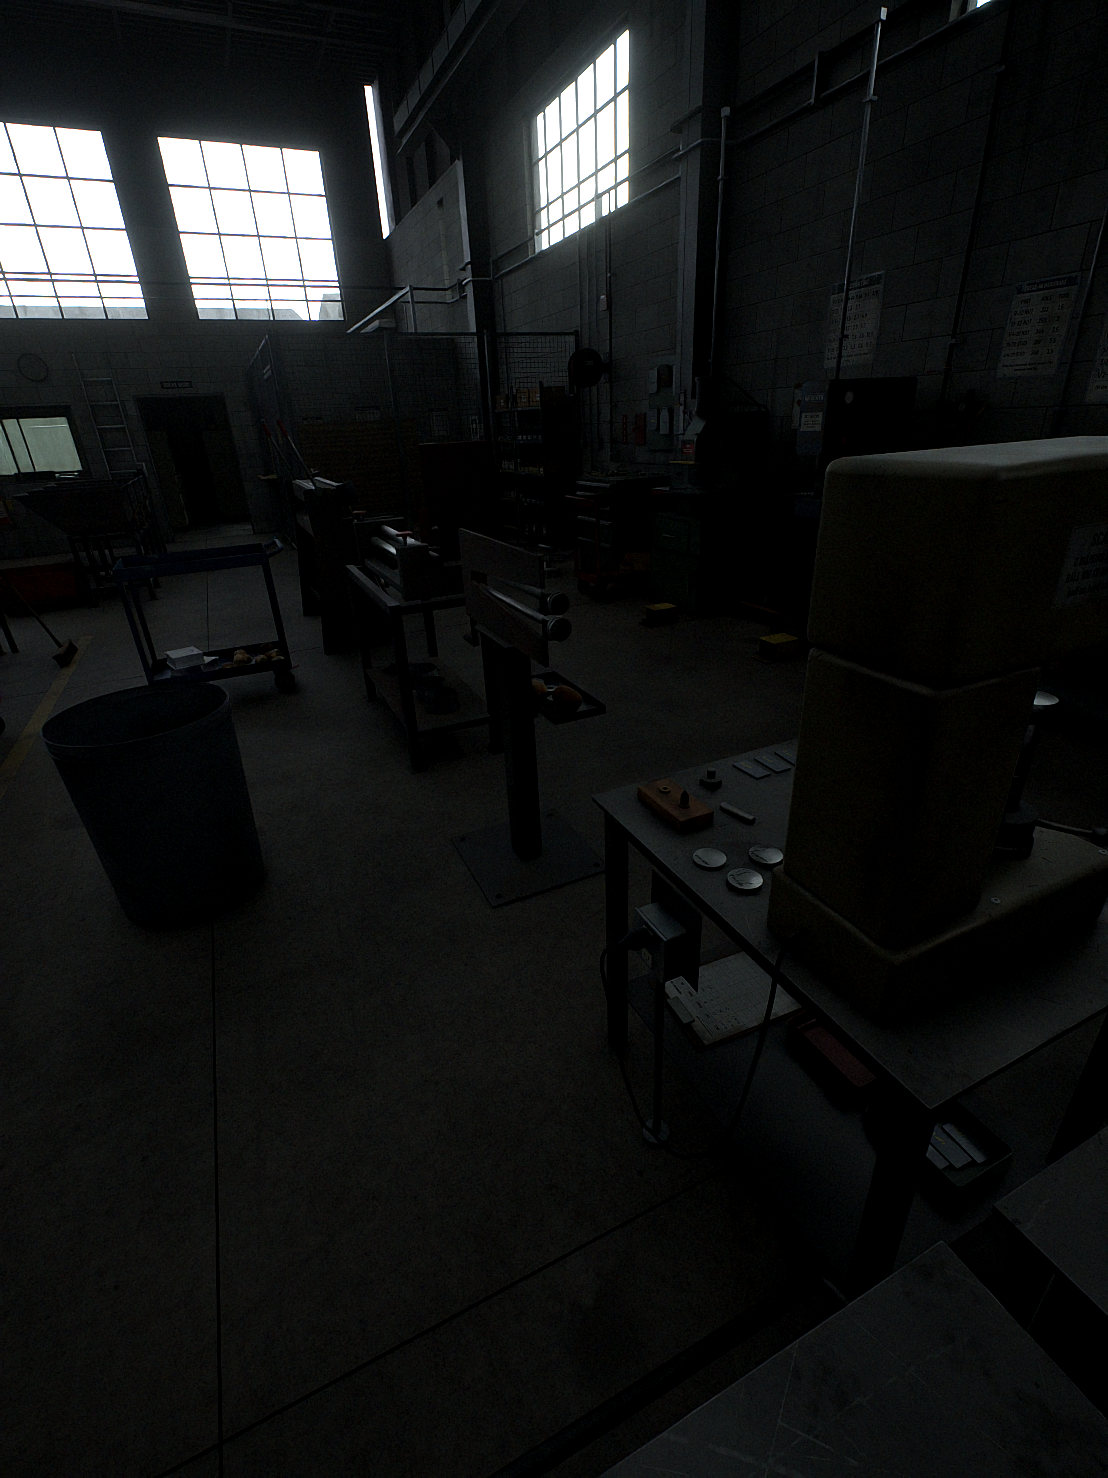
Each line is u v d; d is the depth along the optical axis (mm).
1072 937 1031
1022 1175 1237
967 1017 907
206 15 9499
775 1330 1215
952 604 673
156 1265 1358
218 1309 1290
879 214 4294
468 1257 1345
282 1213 1438
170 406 13254
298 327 13644
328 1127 1610
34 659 5268
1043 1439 436
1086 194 3327
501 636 2205
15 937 2288
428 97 8723
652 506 6571
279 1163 1536
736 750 3295
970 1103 1368
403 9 10510
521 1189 1459
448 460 7828
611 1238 1364
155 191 12132
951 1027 894
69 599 6816
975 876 885
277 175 12761
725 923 1105
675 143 5776
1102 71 3173
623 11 6002
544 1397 1147
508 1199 1442
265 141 12412
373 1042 1827
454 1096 1669
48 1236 1418
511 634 2115
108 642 5615
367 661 4039
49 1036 1898
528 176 8179
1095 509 688
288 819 2904
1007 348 3792
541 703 2326
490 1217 1411
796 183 4791
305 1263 1349
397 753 3442
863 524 746
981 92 3638
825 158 4547
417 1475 1069
